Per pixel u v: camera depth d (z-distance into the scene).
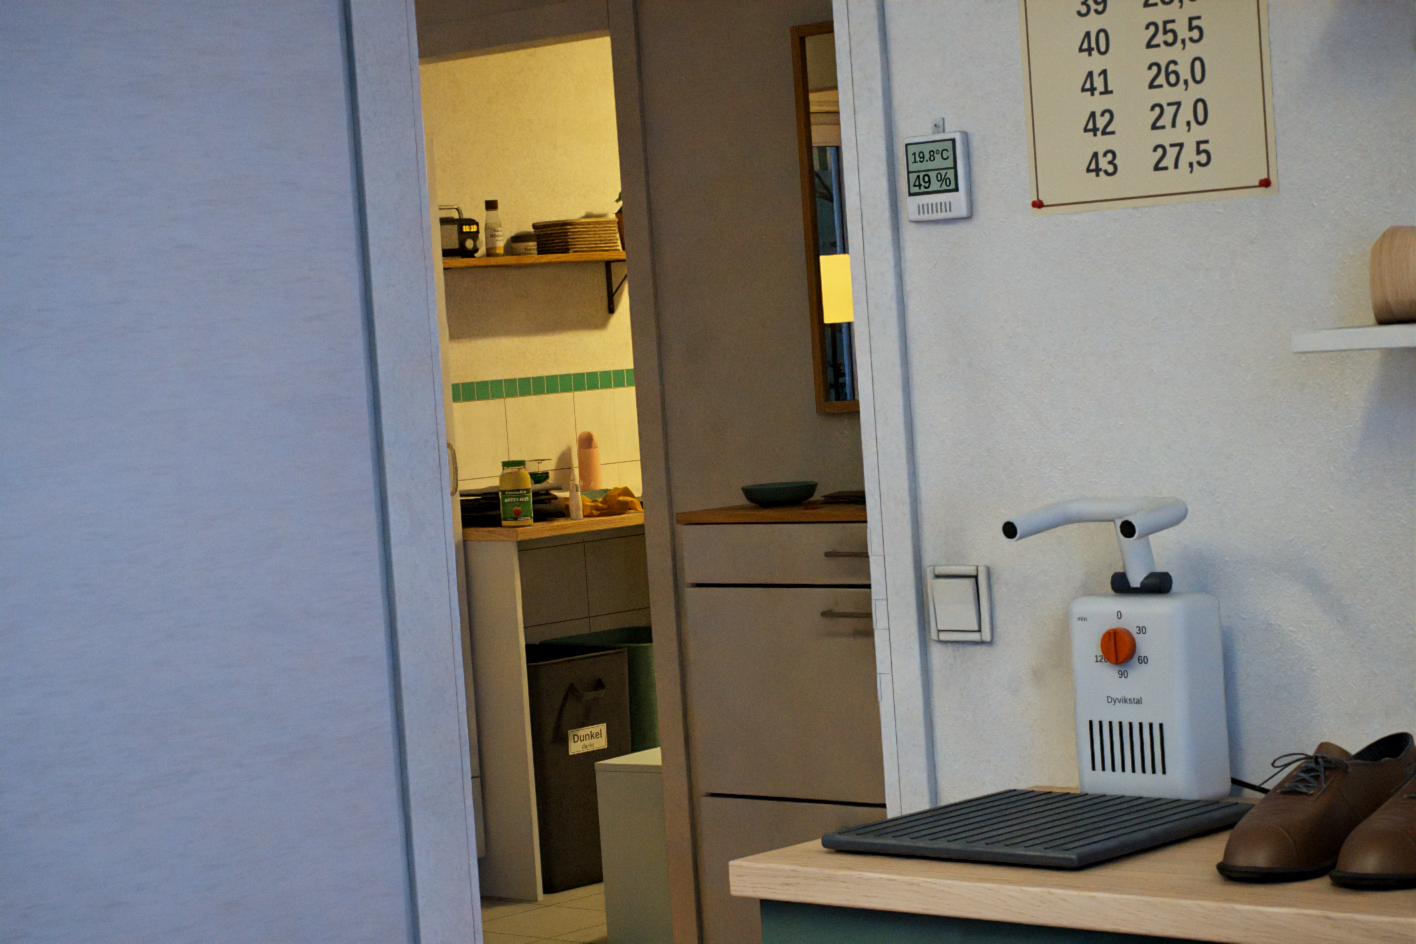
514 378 8.589
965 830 3.060
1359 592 3.161
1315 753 2.912
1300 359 3.185
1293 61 3.162
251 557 3.961
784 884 3.051
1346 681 3.179
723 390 6.607
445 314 7.958
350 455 4.069
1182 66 3.248
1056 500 3.401
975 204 3.441
